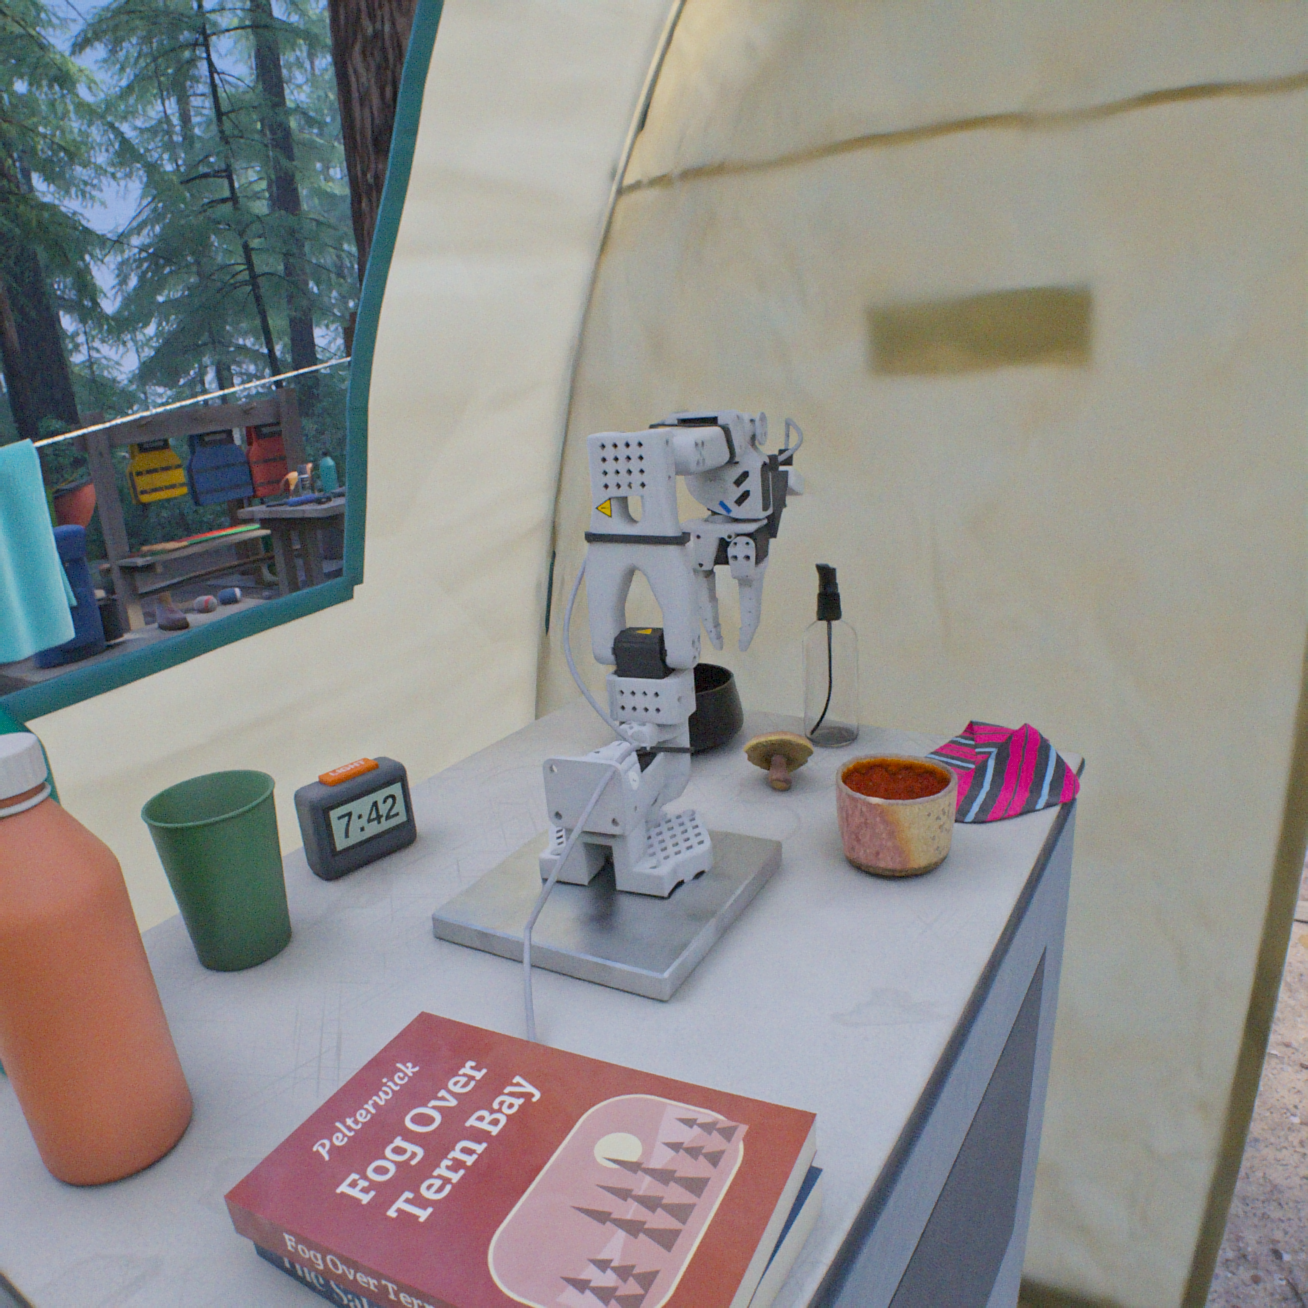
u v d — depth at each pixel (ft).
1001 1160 2.138
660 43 2.788
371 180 2.151
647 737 1.997
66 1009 1.208
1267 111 2.036
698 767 2.602
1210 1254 3.006
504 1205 1.078
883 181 2.583
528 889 1.942
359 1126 1.216
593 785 1.811
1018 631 2.789
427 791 2.599
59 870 1.199
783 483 2.495
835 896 1.924
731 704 2.668
